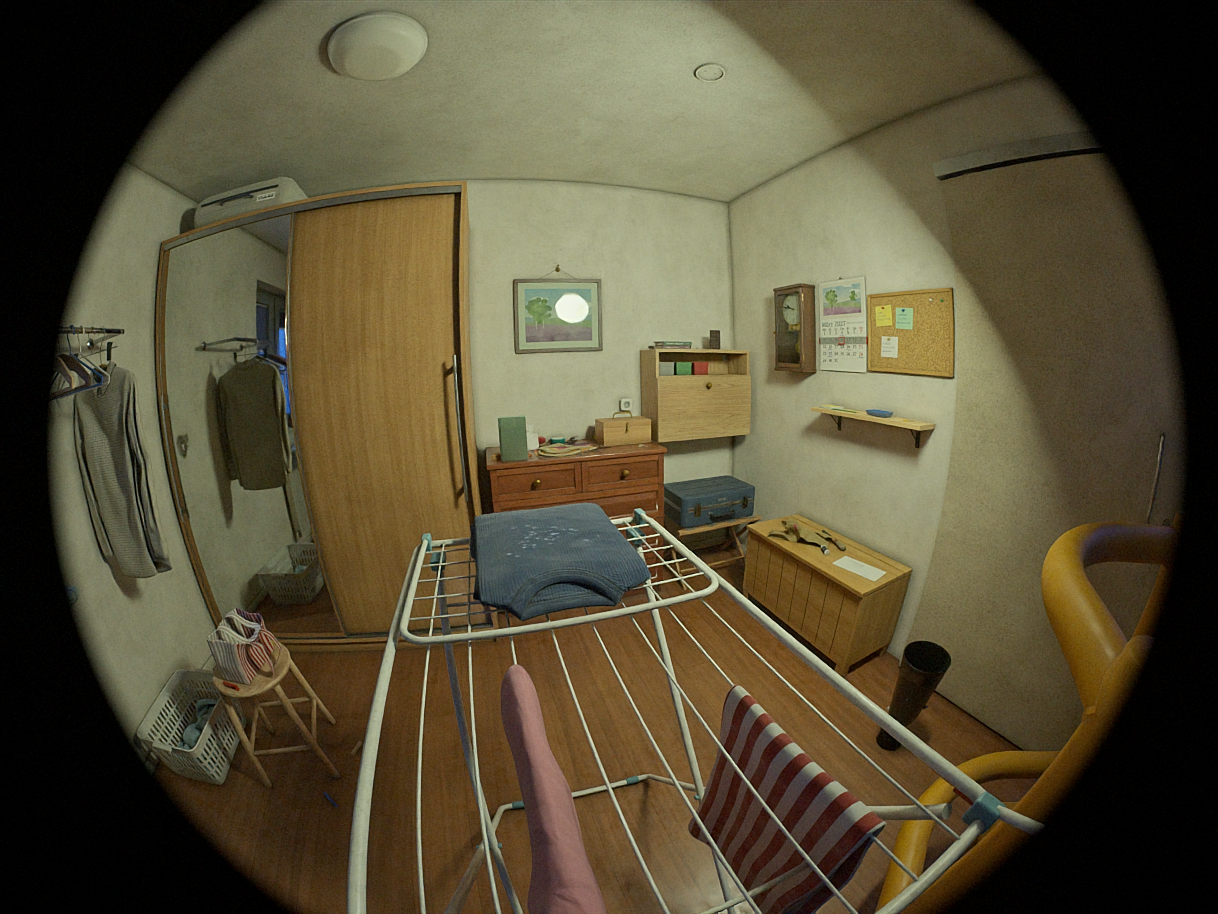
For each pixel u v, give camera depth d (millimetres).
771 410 2333
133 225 690
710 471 2745
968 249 990
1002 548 985
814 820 246
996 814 140
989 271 933
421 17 652
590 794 1006
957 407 1161
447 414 1614
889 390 1516
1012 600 920
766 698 1391
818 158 1605
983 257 941
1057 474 784
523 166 1845
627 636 1883
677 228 2359
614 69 1070
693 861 740
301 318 1329
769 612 1996
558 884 187
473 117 1303
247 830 513
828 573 1493
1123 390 529
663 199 2293
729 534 2886
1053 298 722
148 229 804
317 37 563
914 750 268
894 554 1527
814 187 1691
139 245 773
